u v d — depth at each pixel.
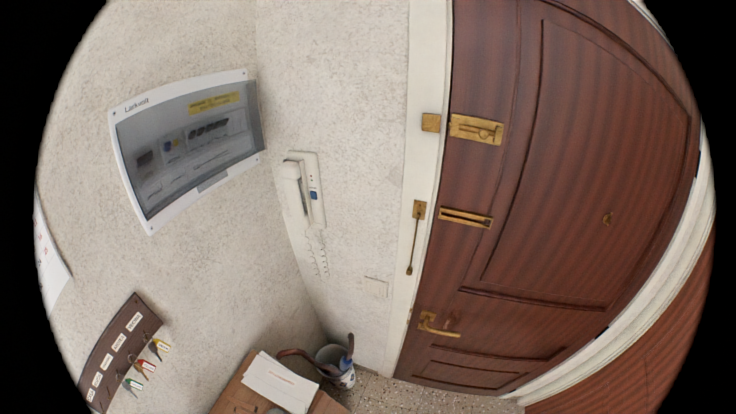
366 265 0.616
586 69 0.169
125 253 0.183
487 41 0.230
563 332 0.480
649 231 0.203
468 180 0.378
